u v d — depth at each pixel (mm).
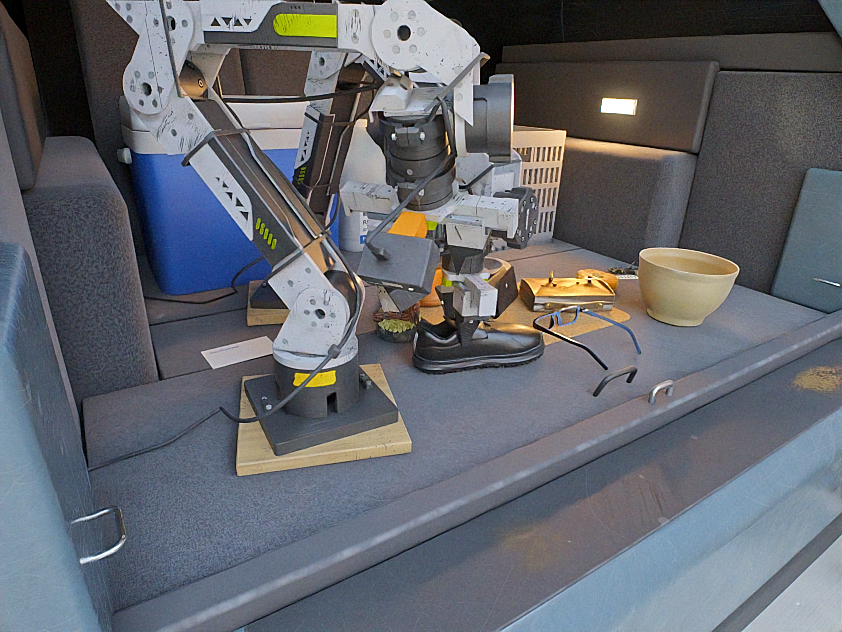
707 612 598
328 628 384
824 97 940
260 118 928
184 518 475
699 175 1168
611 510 504
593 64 1326
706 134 1137
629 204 1222
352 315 555
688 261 980
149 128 498
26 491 245
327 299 528
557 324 899
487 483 501
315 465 548
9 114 514
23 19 2117
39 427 257
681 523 508
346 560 422
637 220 1212
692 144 1153
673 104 1171
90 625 291
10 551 249
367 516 457
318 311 548
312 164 785
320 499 504
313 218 572
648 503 514
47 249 573
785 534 670
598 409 665
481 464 527
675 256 985
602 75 1310
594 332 880
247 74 1271
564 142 1295
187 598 376
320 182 824
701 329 906
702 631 618
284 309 885
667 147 1205
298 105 957
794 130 992
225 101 539
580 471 556
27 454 241
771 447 602
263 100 534
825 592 1119
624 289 1080
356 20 427
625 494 525
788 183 1019
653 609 486
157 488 509
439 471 548
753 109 1046
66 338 615
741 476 568
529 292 955
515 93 1572
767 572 693
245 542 453
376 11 422
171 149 502
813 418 660
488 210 513
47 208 562
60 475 288
